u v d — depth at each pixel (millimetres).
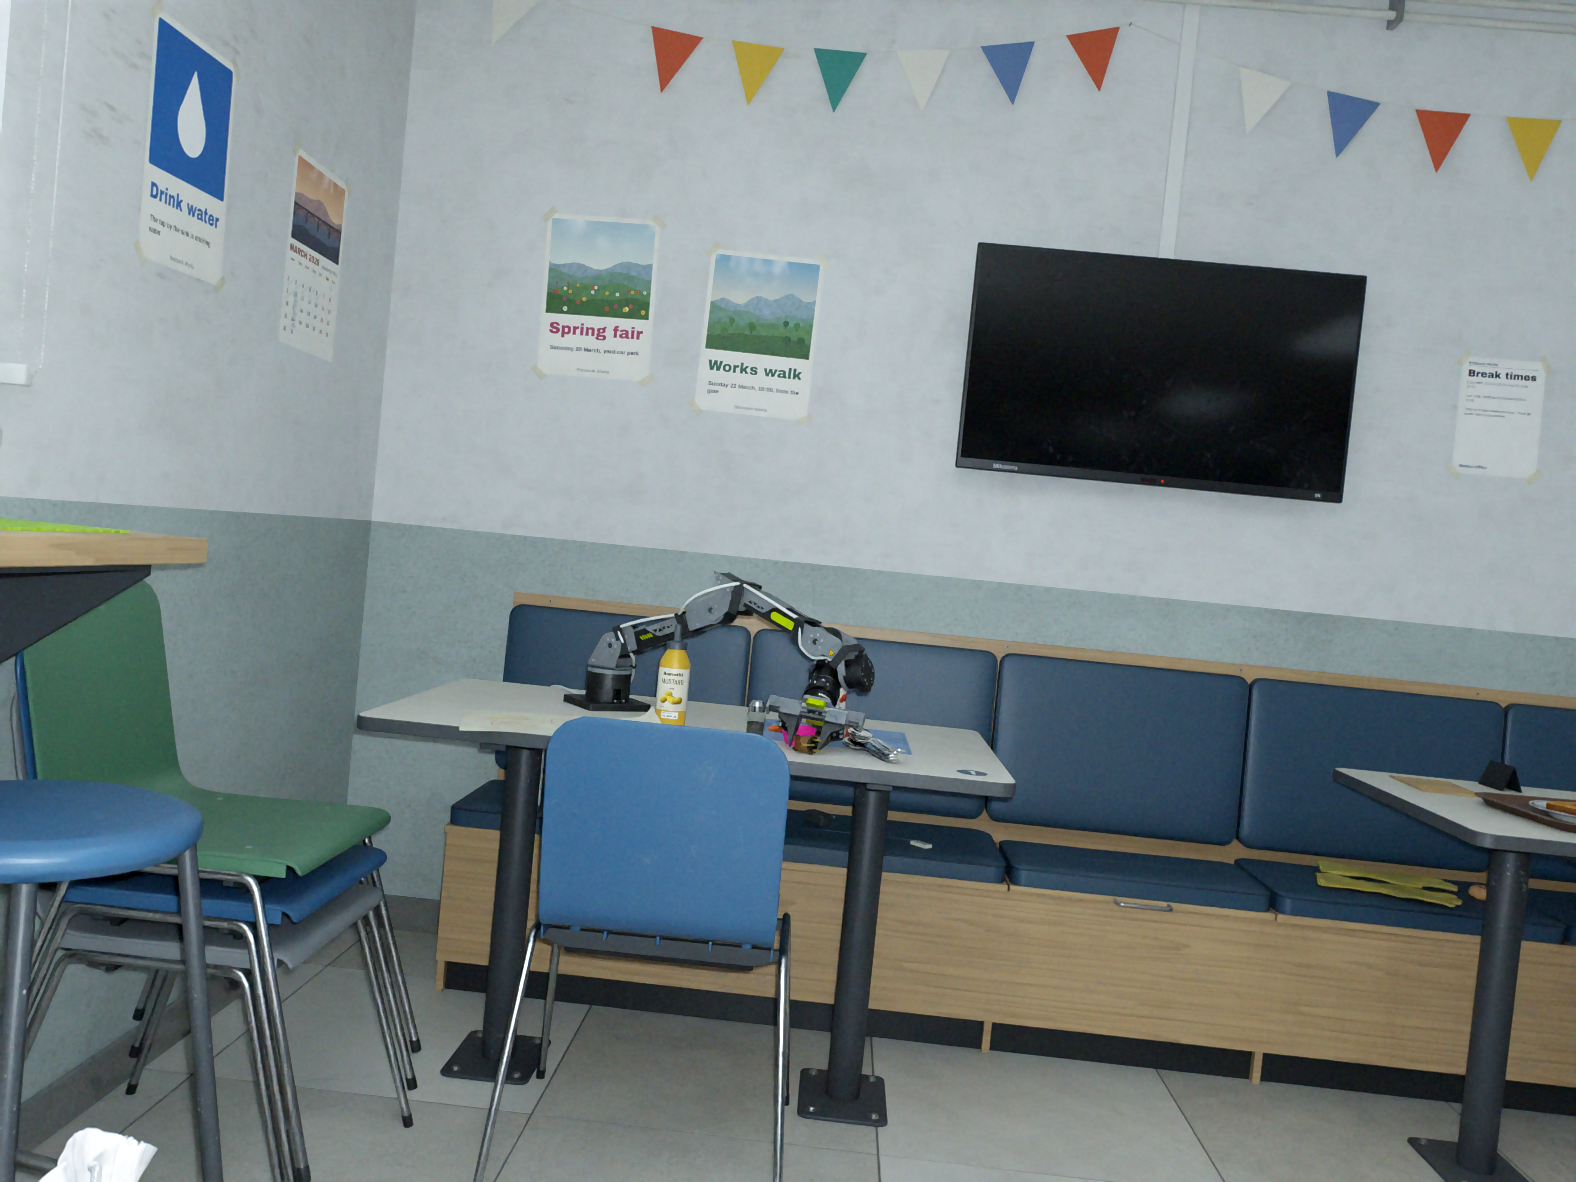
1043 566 3404
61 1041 2250
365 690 3495
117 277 2192
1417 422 3350
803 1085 2723
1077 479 3393
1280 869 3185
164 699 2315
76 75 2027
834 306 3409
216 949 1939
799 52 3395
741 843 2133
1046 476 3397
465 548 3472
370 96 3192
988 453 3320
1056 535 3400
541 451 3455
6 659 1827
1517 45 3313
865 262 3403
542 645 3412
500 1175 2245
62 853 1297
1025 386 3311
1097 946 2986
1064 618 3405
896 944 3006
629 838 2140
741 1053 2883
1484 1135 2607
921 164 3389
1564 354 3329
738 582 2604
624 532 3451
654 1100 2601
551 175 3434
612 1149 2378
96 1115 2318
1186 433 3296
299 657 3098
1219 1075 3021
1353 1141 2731
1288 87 3341
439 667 3484
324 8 2886
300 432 2979
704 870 2147
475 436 3462
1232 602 3384
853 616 3430
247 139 2594
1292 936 2965
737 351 3423
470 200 3445
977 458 3322
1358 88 3334
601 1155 2351
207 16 2397
